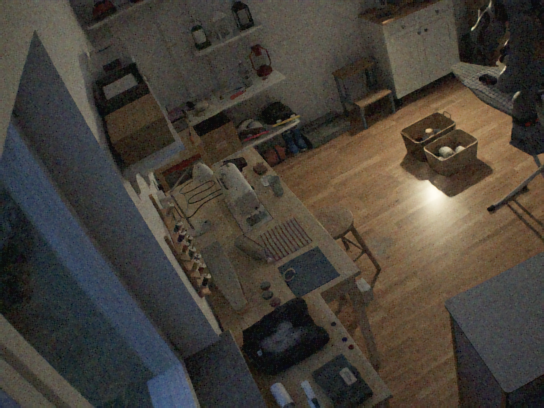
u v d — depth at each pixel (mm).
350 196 3825
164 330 1818
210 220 2852
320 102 4655
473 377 1815
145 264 1652
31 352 698
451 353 2567
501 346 1576
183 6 3757
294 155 4481
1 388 561
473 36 2382
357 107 4438
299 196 4019
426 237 3262
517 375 1478
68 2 3093
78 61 1948
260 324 2004
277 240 2545
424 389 2460
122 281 1569
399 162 3957
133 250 1609
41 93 1265
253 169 3066
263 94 4391
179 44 3891
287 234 2557
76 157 1389
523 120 2224
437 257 3103
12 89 704
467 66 3029
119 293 1553
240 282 2376
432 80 4537
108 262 1513
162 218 2213
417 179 3733
